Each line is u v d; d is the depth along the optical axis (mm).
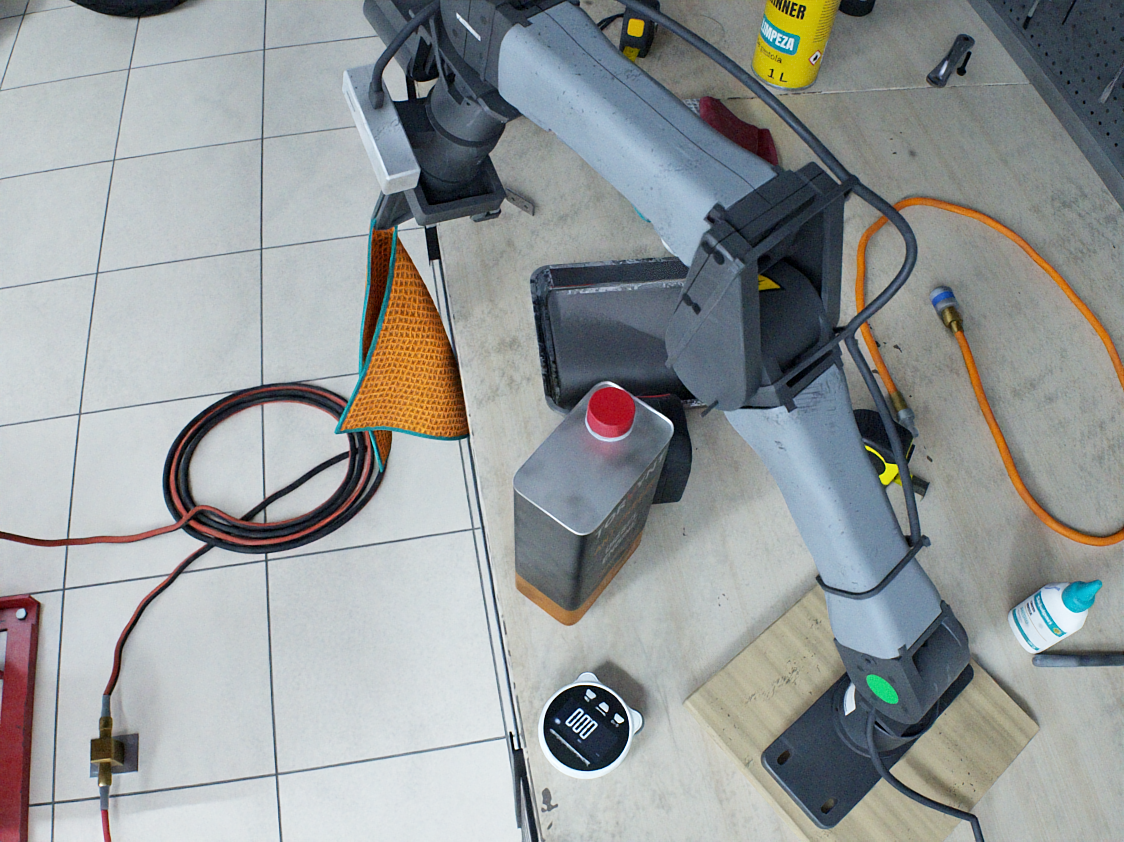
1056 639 673
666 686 690
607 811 638
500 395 829
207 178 2193
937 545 760
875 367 861
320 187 2183
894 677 544
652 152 452
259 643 1573
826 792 625
